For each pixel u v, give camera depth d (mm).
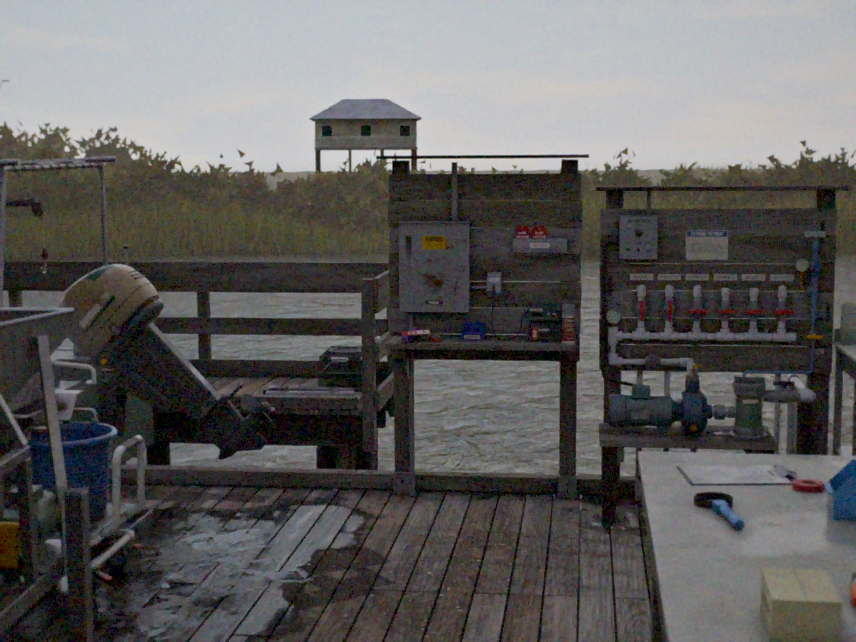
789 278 6696
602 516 6539
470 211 6888
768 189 6511
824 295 6688
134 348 8420
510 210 6863
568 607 5321
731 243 6711
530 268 6887
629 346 6836
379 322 10782
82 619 3536
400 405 7078
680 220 6727
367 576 5728
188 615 5255
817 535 3290
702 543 3226
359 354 10290
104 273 8299
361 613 5265
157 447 10941
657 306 6794
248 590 5546
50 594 5521
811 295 6658
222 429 8452
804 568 3028
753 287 6725
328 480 7240
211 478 7318
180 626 5133
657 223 6660
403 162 6918
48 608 5350
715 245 6719
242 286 10881
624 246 6692
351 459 9703
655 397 6568
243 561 5952
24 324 3591
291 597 5462
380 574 5755
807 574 2698
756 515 3474
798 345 6734
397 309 6997
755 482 3803
